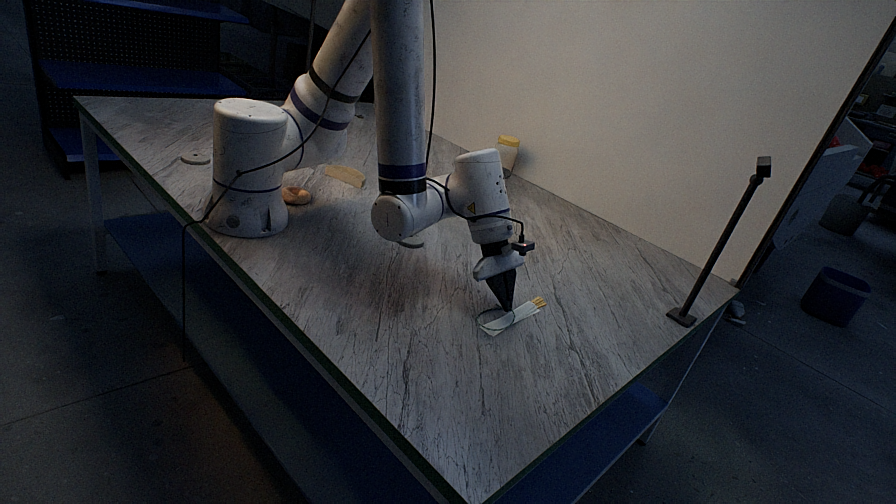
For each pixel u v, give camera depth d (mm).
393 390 890
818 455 2126
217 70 3308
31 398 1534
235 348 1571
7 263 2027
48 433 1450
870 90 7885
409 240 1366
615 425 1657
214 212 1203
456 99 2289
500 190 1093
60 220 2360
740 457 2006
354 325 1023
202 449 1509
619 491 1723
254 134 1125
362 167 1811
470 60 2195
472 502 734
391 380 911
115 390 1627
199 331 1601
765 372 2595
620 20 1733
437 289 1212
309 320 1005
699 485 1830
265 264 1141
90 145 1840
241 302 1770
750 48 1496
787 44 1436
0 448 1386
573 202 1983
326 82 1182
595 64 1820
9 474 1332
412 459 805
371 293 1135
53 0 2625
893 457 2231
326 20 3831
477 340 1072
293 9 4172
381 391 882
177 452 1484
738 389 2407
